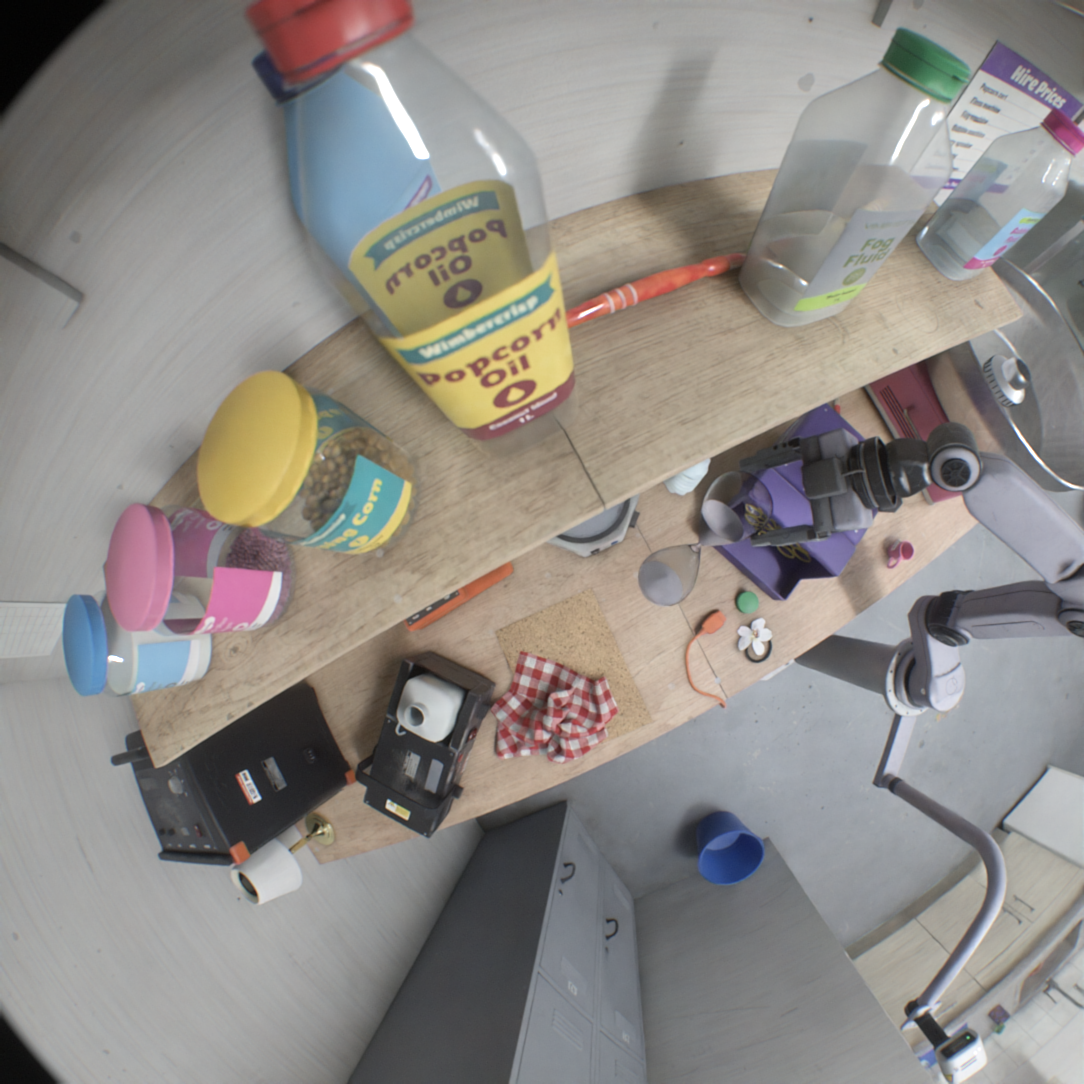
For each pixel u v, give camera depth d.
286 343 0.263
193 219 0.114
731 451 0.808
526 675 0.770
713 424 0.278
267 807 0.482
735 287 0.287
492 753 0.767
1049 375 0.553
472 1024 0.509
